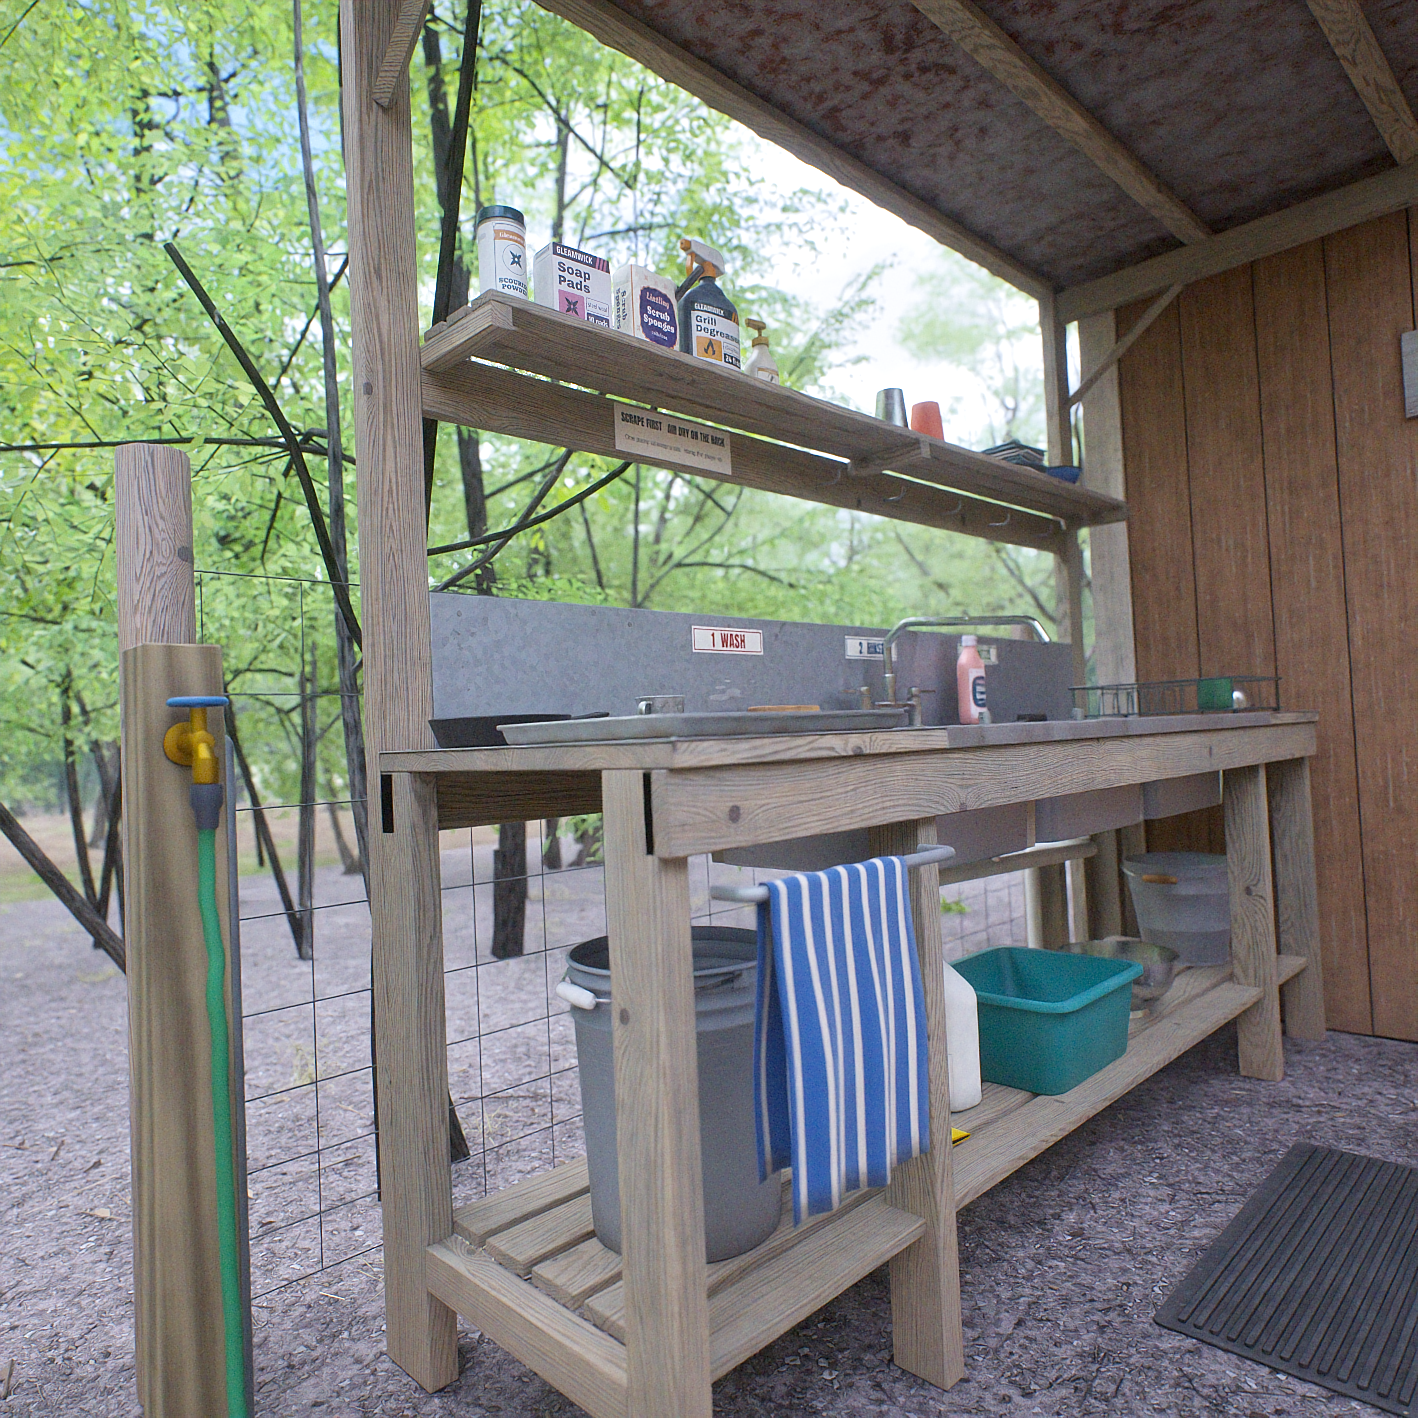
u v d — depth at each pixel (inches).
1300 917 102.53
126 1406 52.39
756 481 79.34
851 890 41.91
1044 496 105.01
